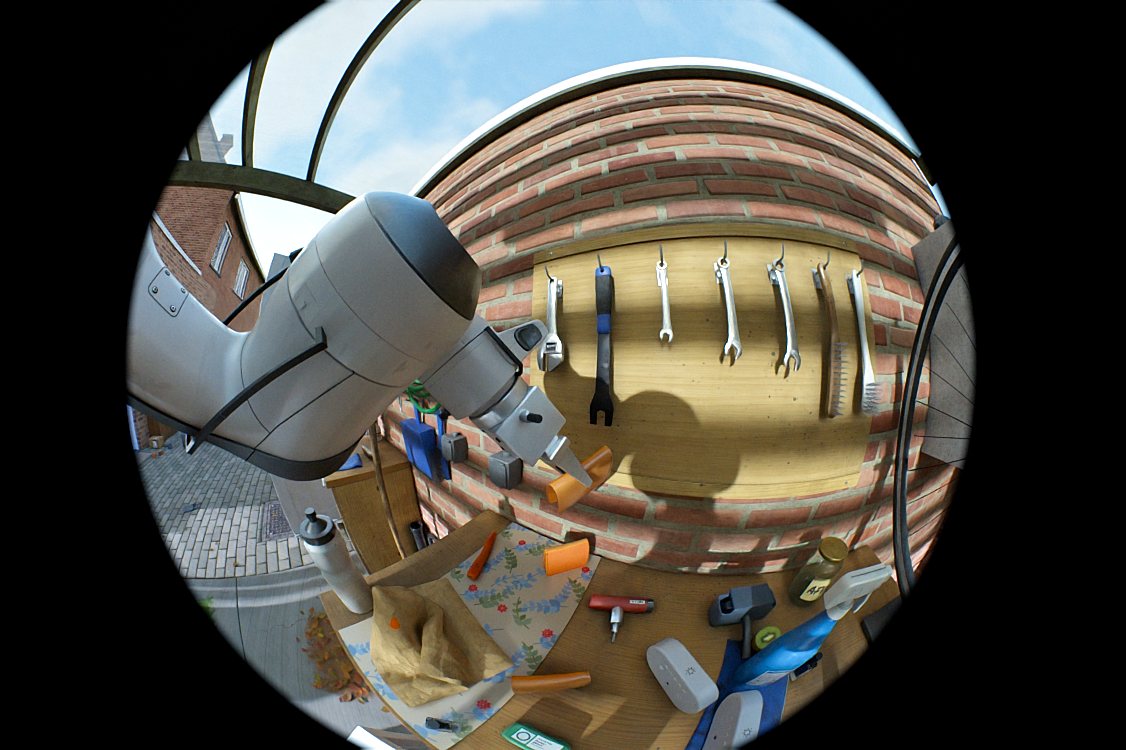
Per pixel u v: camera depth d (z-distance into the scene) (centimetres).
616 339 37.0
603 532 38.6
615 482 35.7
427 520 81.9
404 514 76.5
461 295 8.0
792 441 19.8
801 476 17.5
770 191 20.0
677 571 28.8
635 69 24.5
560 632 17.9
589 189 41.5
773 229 20.4
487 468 56.4
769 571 16.3
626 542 35.8
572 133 43.9
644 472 33.4
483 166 65.5
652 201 34.6
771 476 21.2
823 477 14.3
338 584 10.4
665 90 25.9
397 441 94.9
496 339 16.5
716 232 26.7
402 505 76.7
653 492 33.9
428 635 11.1
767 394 23.3
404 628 10.2
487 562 34.4
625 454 35.5
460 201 70.4
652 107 30.0
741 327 25.9
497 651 12.6
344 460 8.3
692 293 30.1
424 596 20.3
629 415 35.5
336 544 14.0
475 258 61.0
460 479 63.5
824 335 16.8
